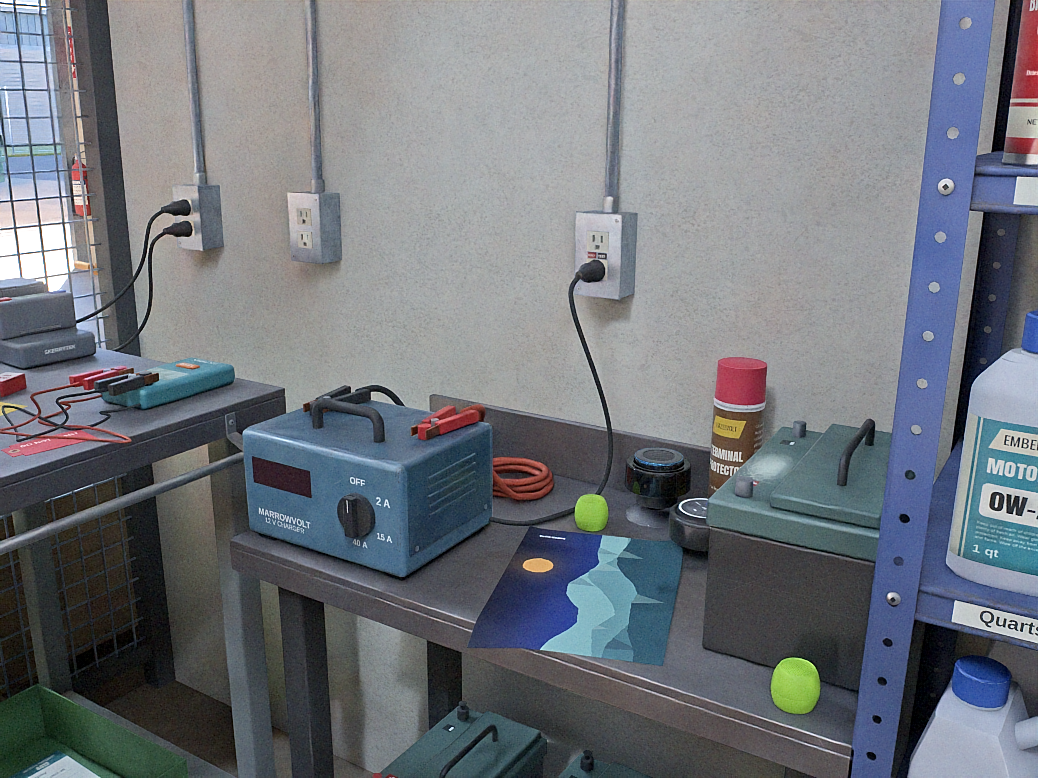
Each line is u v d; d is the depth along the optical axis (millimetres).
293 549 1232
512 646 1018
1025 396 740
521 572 1176
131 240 1964
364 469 1127
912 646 1288
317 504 1182
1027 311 1120
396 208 1581
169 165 1850
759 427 1239
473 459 1229
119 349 1812
